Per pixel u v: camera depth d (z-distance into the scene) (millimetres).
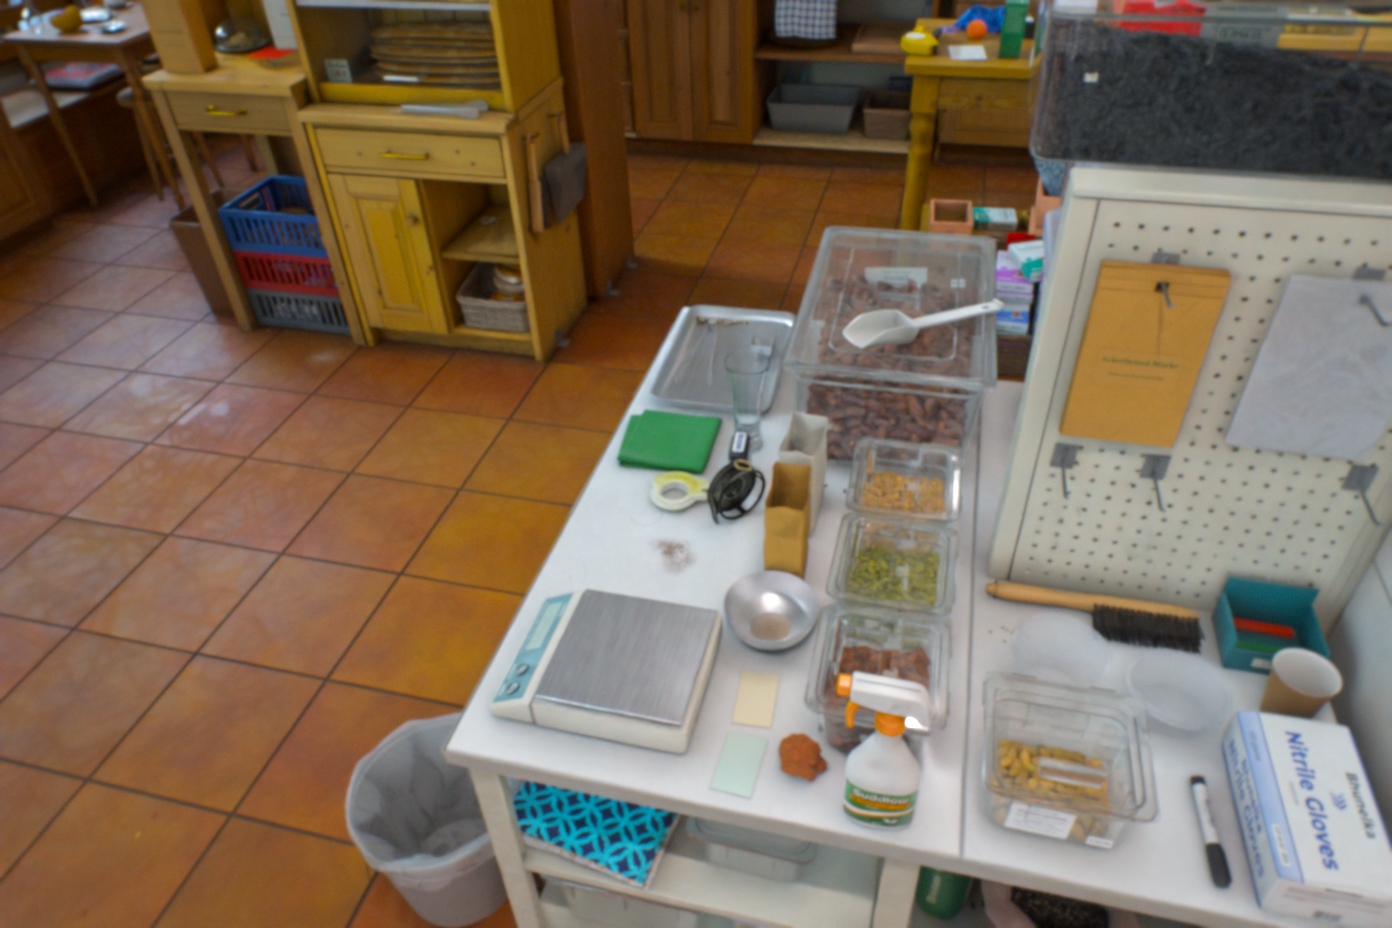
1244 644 1254
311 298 3177
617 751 1171
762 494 1506
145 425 2857
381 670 2082
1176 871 1029
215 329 3308
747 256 3626
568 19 2794
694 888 1307
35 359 3185
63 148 4141
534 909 1424
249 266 3208
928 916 1510
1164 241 1028
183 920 1655
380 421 2834
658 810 1365
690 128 4305
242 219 3048
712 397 1775
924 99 2953
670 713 1140
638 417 1717
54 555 2411
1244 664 1228
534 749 1177
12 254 3856
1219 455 1169
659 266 3583
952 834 1071
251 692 2045
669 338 1951
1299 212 1033
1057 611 1330
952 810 1094
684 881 1315
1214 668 1243
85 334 3309
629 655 1213
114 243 3904
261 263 3270
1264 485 1246
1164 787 1109
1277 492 1180
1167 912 1010
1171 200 1001
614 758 1164
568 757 1167
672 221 3902
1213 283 1018
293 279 3150
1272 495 1184
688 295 3396
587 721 1164
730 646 1298
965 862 1047
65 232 4007
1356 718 1182
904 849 1061
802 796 1115
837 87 4443
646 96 4265
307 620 2206
